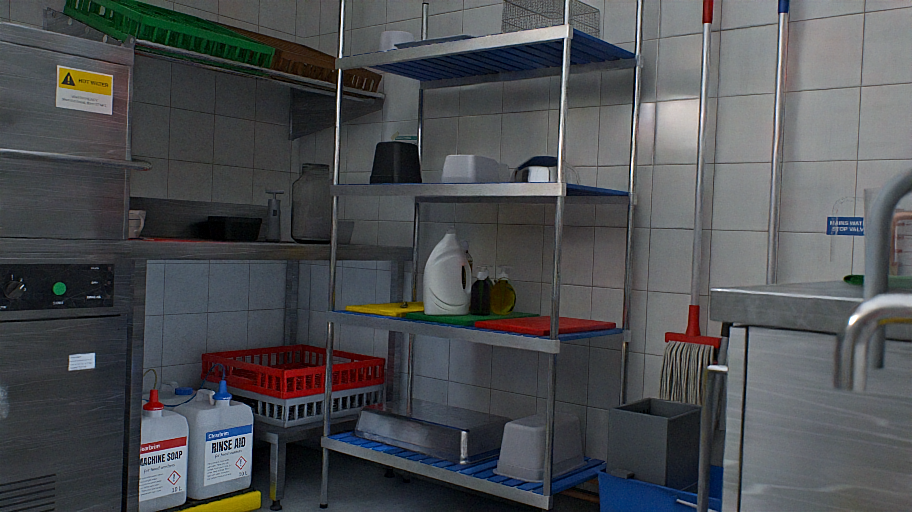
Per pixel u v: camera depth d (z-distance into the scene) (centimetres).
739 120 248.6
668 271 262.2
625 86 272.2
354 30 351.5
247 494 279.5
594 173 279.0
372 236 343.6
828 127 232.9
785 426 96.4
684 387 247.9
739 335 100.1
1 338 204.4
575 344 282.9
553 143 289.2
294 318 364.9
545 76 282.8
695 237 249.9
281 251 275.1
